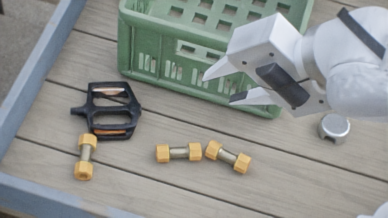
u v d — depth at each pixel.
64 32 1.366
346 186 1.262
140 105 1.291
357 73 0.800
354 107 0.809
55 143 1.260
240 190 1.239
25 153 1.243
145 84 1.349
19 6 1.969
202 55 1.385
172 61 1.284
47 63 1.320
